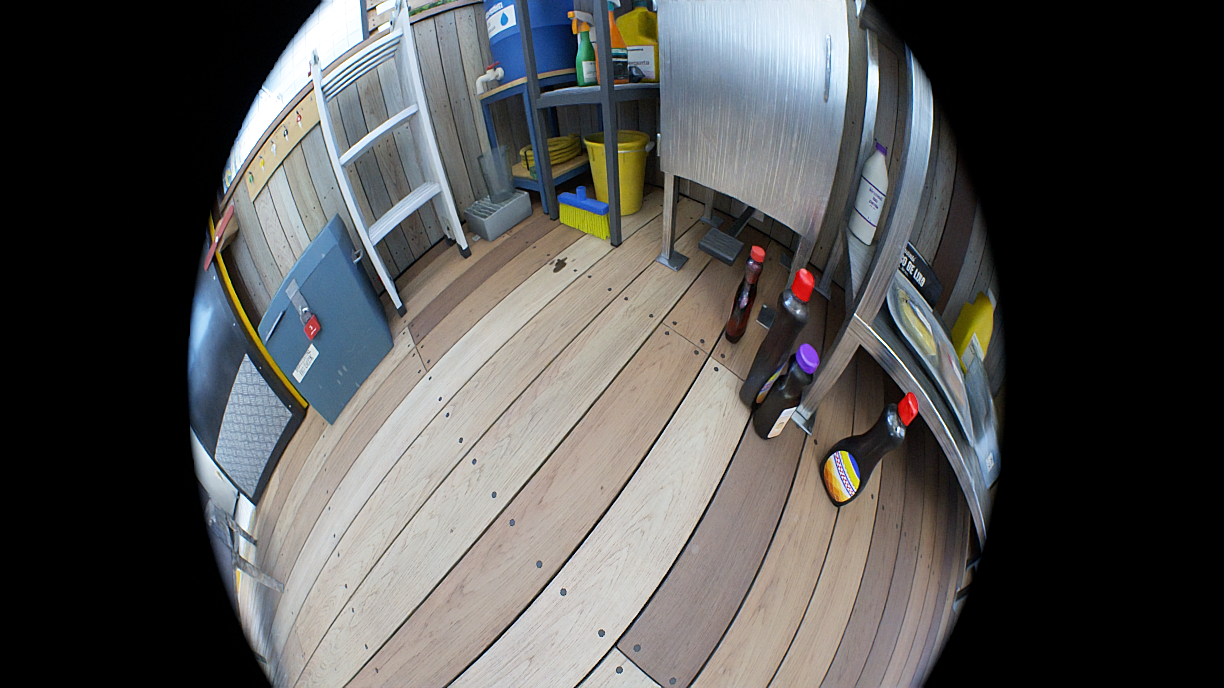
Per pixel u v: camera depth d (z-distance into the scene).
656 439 0.496
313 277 0.379
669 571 0.376
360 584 0.339
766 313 0.615
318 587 0.293
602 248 0.822
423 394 0.592
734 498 0.407
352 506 0.434
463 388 0.588
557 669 0.294
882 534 0.273
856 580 0.255
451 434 0.527
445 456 0.500
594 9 0.323
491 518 0.431
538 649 0.312
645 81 0.599
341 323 0.513
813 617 0.258
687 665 0.278
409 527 0.418
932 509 0.206
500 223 0.933
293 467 0.485
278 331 0.309
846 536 0.310
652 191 1.060
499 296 0.751
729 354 0.564
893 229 0.151
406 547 0.396
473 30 0.571
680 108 0.427
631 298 0.684
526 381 0.580
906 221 0.124
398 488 0.463
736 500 0.405
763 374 0.418
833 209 0.546
